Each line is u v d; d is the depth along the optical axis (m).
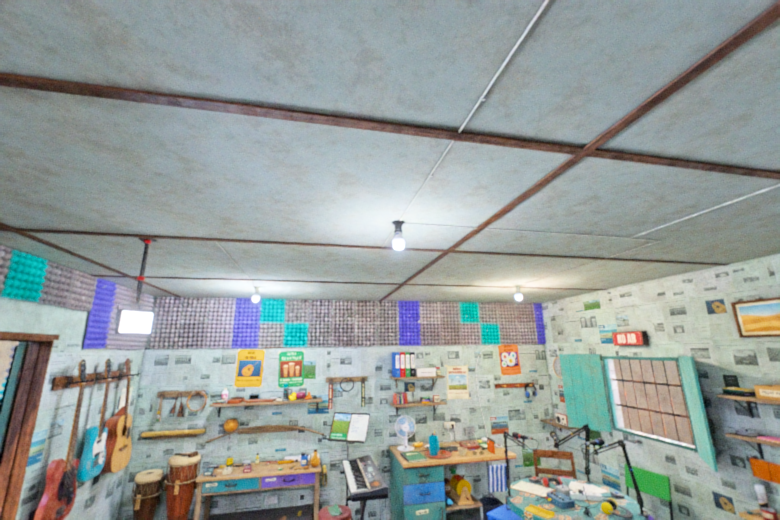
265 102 0.909
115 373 3.315
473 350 4.729
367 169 1.254
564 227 1.890
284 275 3.001
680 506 3.088
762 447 2.544
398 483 3.725
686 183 1.396
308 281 3.252
